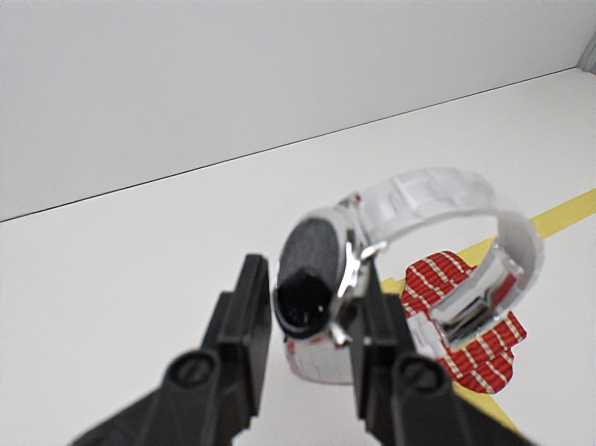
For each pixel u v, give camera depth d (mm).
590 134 562
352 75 490
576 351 310
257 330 93
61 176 394
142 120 395
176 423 65
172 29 350
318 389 281
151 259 365
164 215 410
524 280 122
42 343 300
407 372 75
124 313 322
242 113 449
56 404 268
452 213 90
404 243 391
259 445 253
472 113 597
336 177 467
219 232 394
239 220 408
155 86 378
